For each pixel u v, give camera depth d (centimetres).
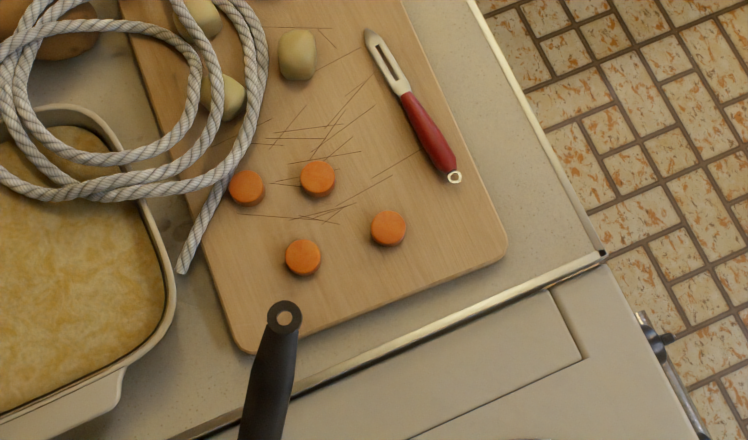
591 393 58.2
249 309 56.5
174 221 60.0
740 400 146.5
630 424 57.6
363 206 58.7
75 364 52.3
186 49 60.3
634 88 163.0
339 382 58.1
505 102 63.1
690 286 152.1
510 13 167.2
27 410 50.0
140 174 53.4
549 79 163.2
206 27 60.5
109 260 54.1
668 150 159.4
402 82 60.6
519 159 61.8
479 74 63.7
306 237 58.0
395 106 60.9
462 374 58.4
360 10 63.0
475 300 58.8
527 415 57.7
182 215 60.2
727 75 164.1
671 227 155.2
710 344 149.2
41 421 49.8
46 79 63.0
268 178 59.2
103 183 52.7
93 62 63.4
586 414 57.8
